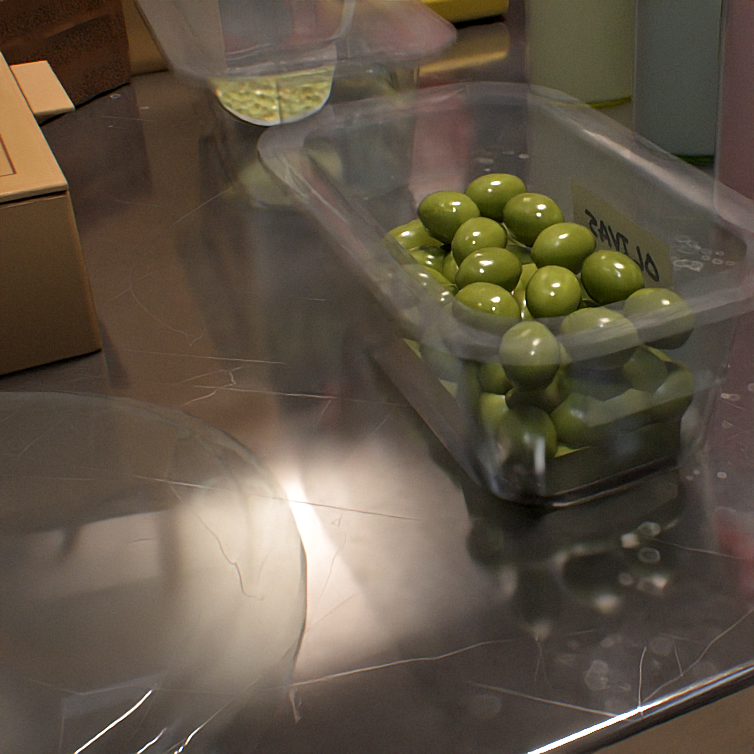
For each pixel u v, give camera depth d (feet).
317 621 0.930
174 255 1.480
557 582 0.966
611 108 1.927
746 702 0.890
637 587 0.960
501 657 0.896
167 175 1.699
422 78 2.063
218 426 1.159
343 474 1.092
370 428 1.155
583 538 1.013
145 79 2.068
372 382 1.226
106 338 1.306
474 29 2.316
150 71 2.096
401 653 0.900
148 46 2.075
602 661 0.892
